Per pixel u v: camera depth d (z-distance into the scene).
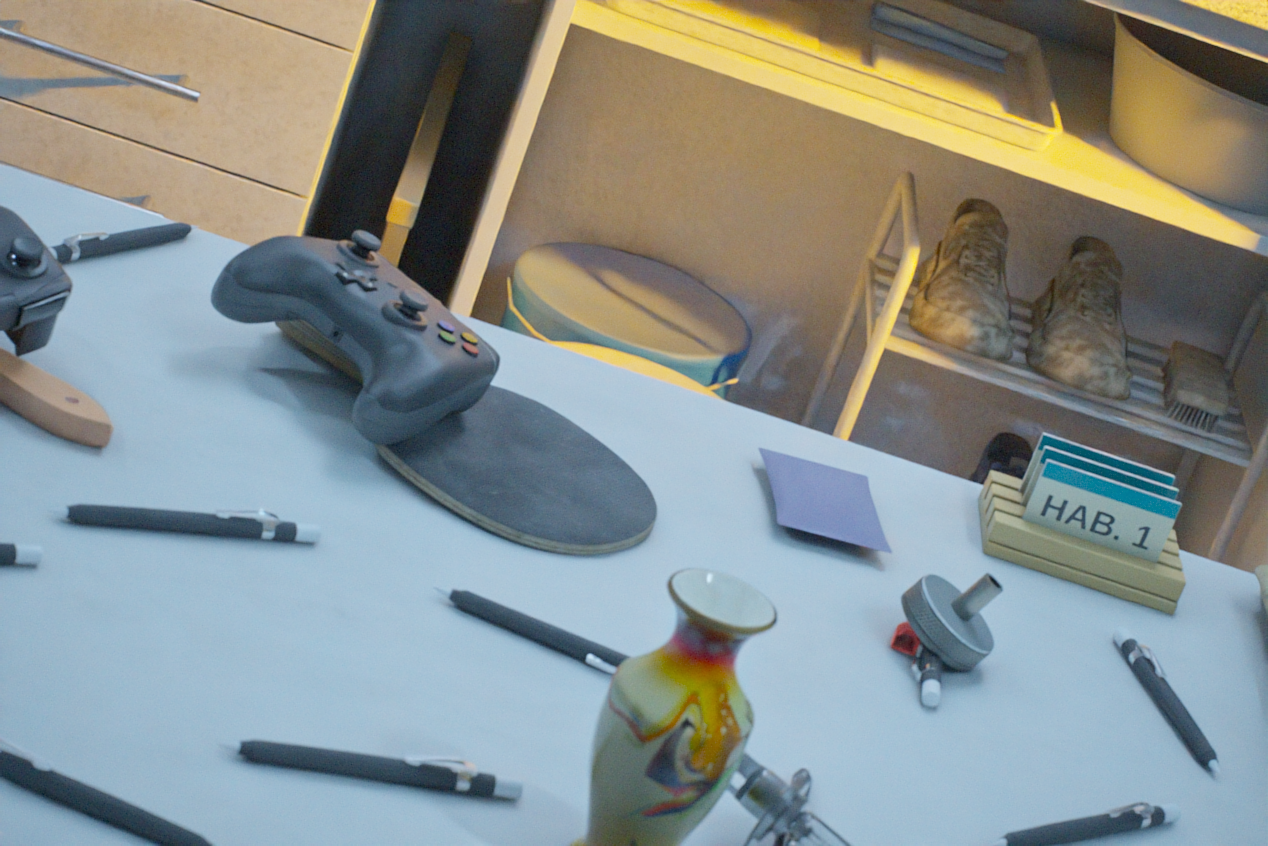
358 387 1.970
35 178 2.090
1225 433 3.685
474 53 3.843
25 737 1.521
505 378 2.050
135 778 1.520
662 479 1.993
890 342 3.602
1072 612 2.013
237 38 3.239
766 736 1.750
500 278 3.945
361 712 1.638
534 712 1.693
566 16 3.219
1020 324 3.795
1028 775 1.806
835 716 1.795
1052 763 1.828
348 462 1.877
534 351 2.101
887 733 1.797
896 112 3.357
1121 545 2.061
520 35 3.832
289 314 1.923
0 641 1.588
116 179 3.299
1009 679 1.904
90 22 3.240
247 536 1.755
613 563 1.872
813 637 1.871
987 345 3.601
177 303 1.993
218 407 1.886
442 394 1.878
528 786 1.626
